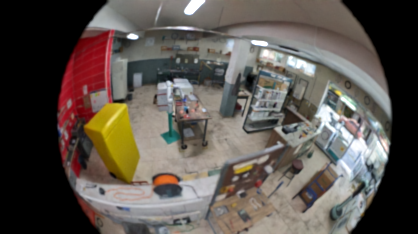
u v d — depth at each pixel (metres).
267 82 3.180
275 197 2.135
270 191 2.271
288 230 1.376
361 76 0.774
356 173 2.005
